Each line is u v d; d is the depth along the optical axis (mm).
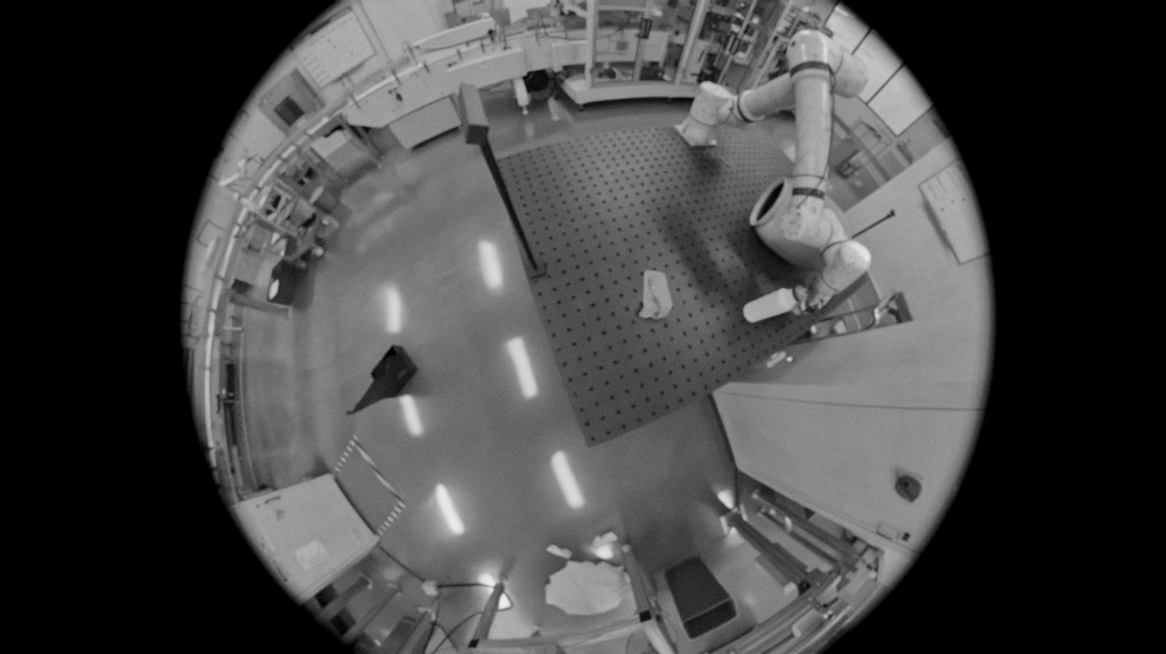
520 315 1457
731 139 990
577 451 1267
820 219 411
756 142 1008
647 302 718
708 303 736
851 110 2035
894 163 1791
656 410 652
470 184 1730
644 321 716
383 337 1394
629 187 847
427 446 1230
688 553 1077
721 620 611
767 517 1031
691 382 673
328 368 1308
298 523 548
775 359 944
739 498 1175
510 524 1129
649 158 899
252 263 1399
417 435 1243
